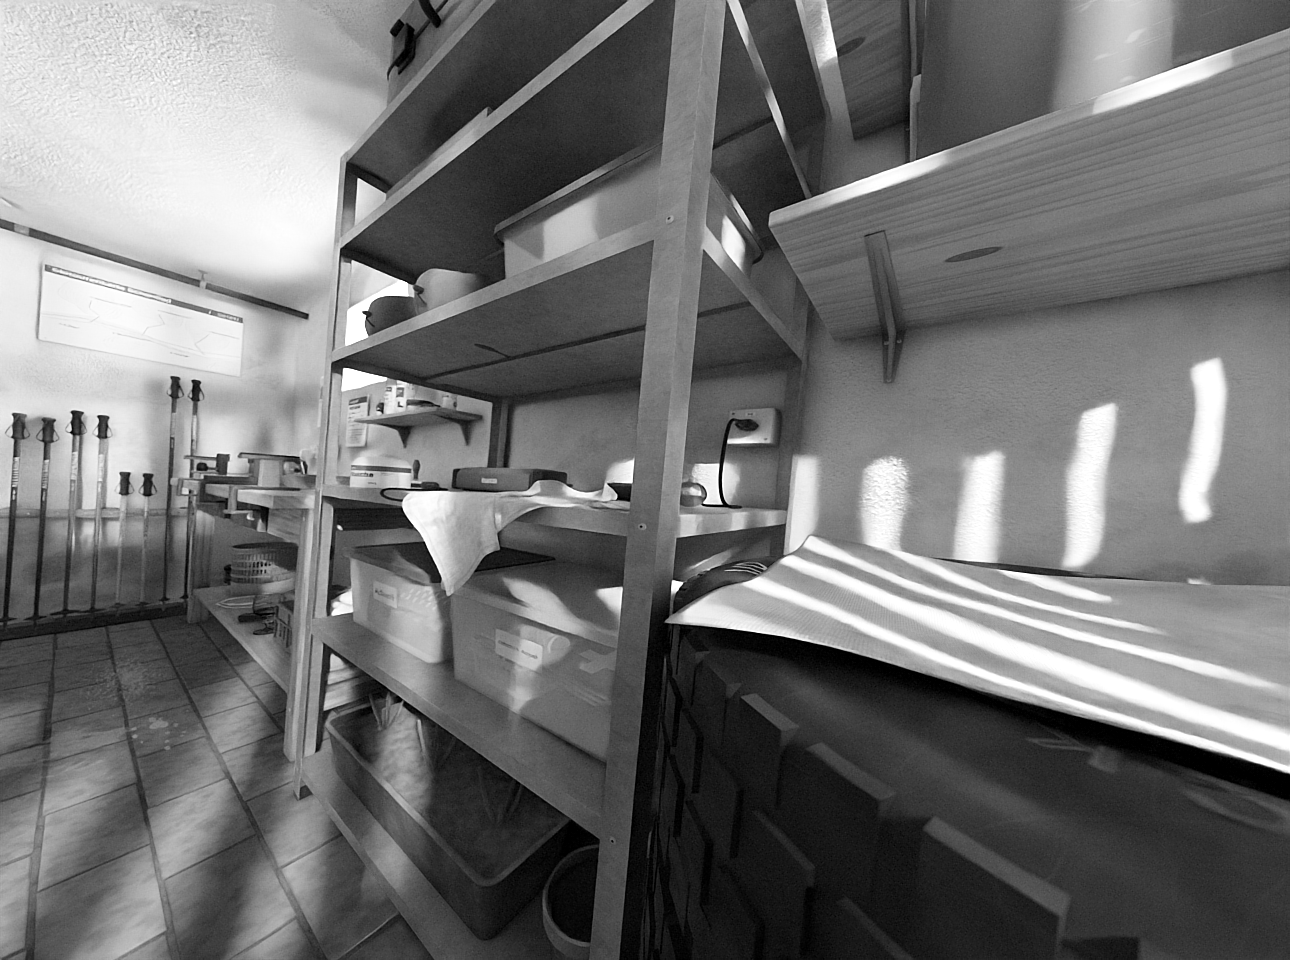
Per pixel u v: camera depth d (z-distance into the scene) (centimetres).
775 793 14.4
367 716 92.0
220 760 99.9
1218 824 9.3
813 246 44.7
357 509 108.0
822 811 12.7
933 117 35.7
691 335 39.0
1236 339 47.1
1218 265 44.3
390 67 77.2
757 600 24.5
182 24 90.0
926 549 63.4
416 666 70.1
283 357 241.0
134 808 84.4
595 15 58.7
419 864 65.5
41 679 132.1
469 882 55.7
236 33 91.2
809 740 14.1
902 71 58.5
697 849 18.4
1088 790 10.4
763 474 78.2
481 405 132.7
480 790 71.3
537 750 49.5
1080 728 15.7
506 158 62.8
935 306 56.7
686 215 36.6
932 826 10.4
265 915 65.3
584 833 75.1
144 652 154.8
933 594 37.7
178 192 145.3
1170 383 49.8
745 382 81.0
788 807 14.0
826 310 59.6
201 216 158.2
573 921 58.5
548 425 113.8
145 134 120.6
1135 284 48.8
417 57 71.4
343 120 111.9
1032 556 56.0
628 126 56.2
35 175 139.9
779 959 13.9
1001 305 55.5
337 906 67.3
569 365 87.7
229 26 89.8
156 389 203.0
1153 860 8.7
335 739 83.6
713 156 59.5
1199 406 48.1
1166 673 22.1
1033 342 57.2
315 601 90.5
